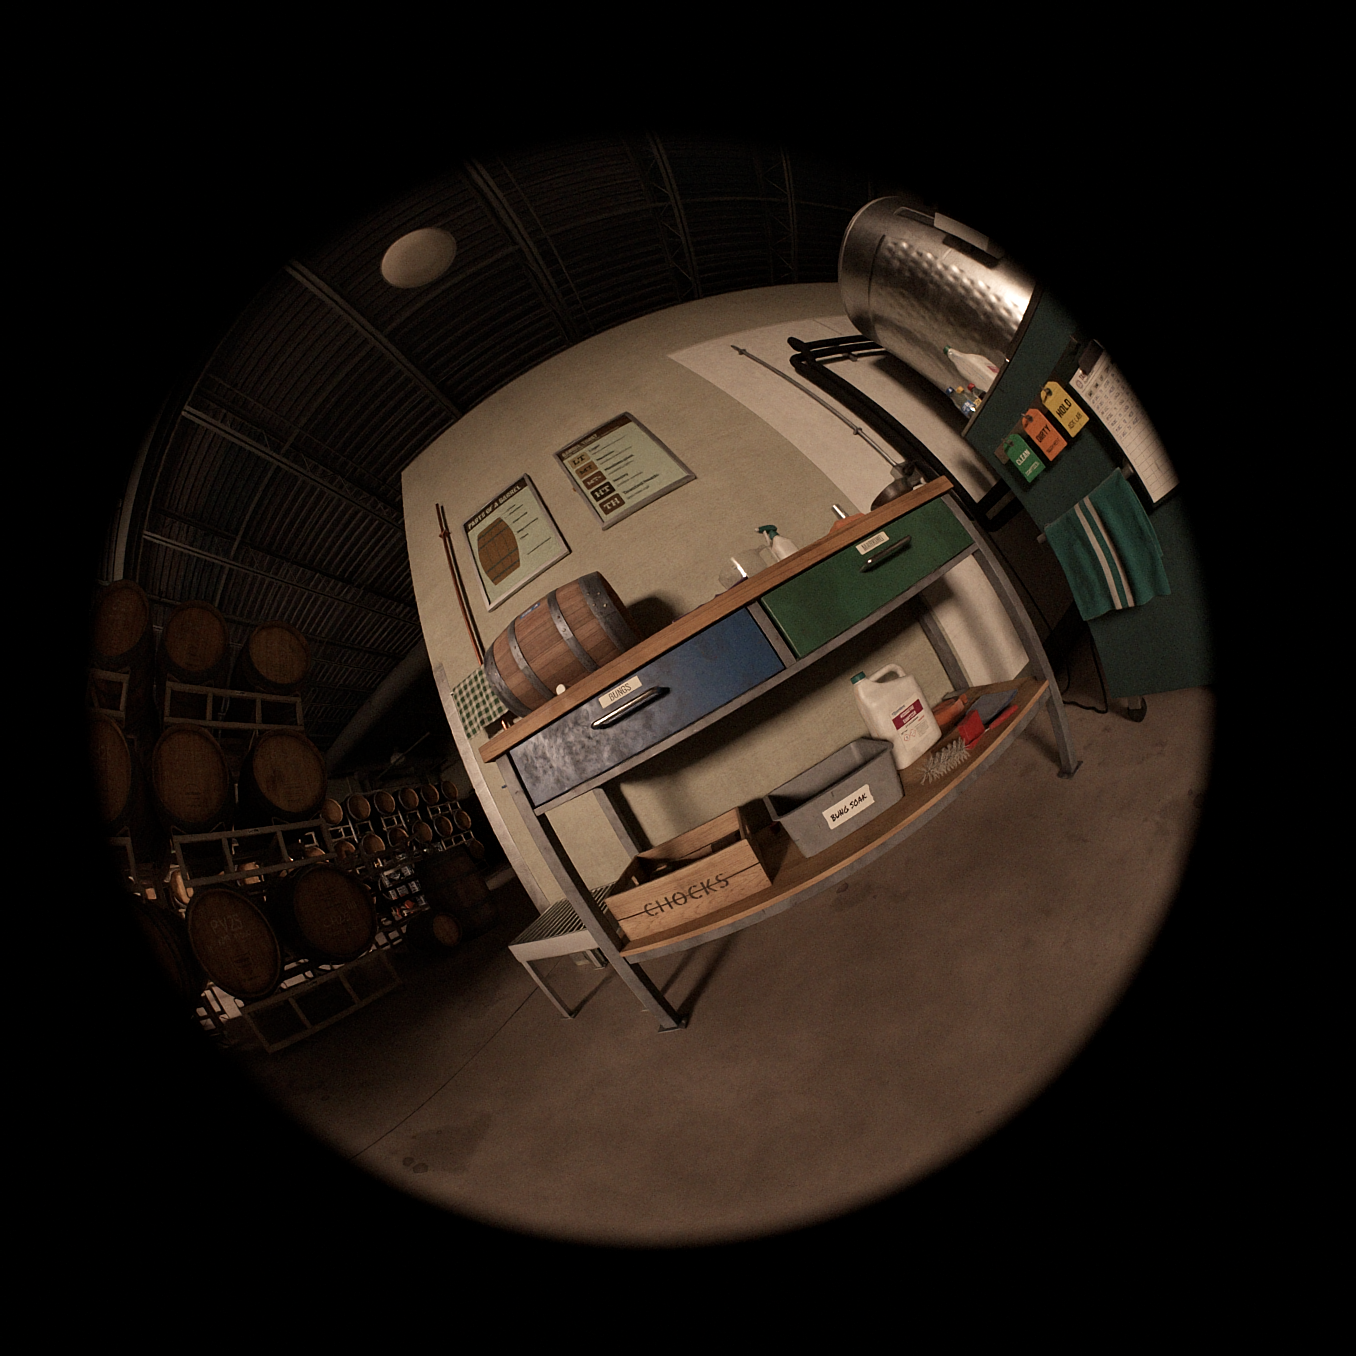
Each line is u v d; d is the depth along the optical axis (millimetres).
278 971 439
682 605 1139
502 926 2027
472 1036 636
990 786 669
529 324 1948
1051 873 253
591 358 1443
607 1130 230
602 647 836
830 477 1053
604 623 814
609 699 648
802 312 1157
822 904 792
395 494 3044
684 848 923
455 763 10941
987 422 334
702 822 1050
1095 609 252
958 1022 173
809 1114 165
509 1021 731
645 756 636
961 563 897
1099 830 187
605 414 1331
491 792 1244
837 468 1048
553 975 1048
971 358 307
